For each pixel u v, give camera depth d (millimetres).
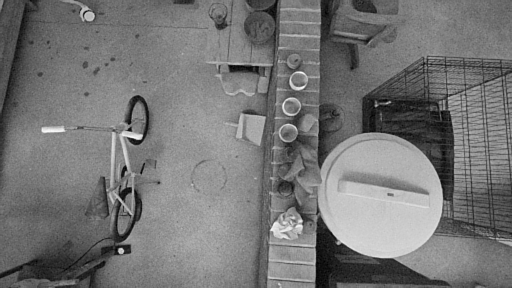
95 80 2046
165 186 1895
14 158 1969
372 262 1166
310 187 975
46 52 2099
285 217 976
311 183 938
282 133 1025
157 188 1894
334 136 1909
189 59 2046
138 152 1942
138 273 1806
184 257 1812
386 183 976
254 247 1806
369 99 1839
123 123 1530
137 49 2075
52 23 2139
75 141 1973
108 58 2072
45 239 1865
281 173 968
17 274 1834
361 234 970
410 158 1008
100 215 1283
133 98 1653
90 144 1965
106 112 2001
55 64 2080
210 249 1814
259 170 1889
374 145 1023
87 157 1950
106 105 2010
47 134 1989
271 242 980
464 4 2036
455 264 1743
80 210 1889
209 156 1918
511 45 1970
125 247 1823
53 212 1894
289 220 966
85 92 2033
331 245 1448
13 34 1965
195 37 2074
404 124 1801
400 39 2009
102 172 1928
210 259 1804
